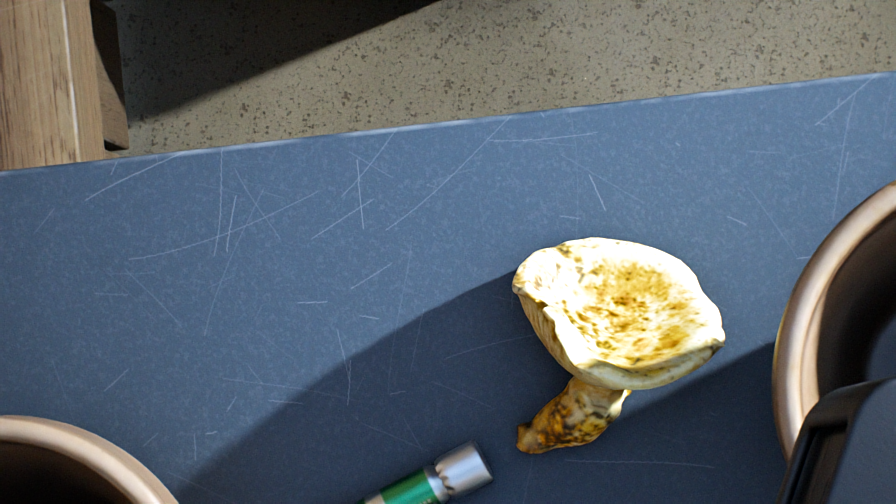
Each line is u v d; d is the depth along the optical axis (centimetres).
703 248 70.2
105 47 163.4
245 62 171.9
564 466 70.2
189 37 172.3
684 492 69.9
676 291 68.9
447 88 170.9
